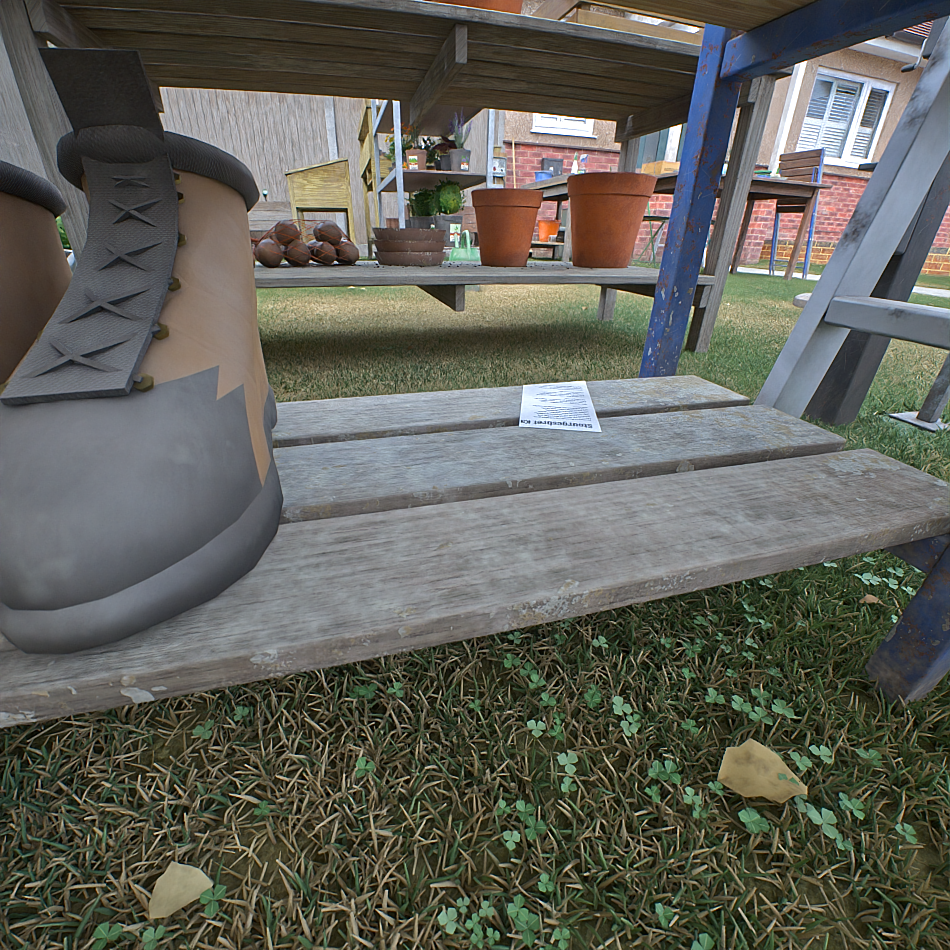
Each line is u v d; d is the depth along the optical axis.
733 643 0.334
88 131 0.197
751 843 0.217
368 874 0.207
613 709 0.281
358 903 0.196
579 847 0.225
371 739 0.263
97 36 0.740
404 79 1.000
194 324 0.198
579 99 1.129
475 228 5.494
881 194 0.339
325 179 3.703
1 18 0.580
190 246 0.224
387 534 0.222
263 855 0.219
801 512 0.246
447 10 0.701
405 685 0.293
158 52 0.828
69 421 0.144
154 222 0.212
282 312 1.666
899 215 0.348
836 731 0.268
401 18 0.707
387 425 0.347
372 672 0.316
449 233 2.712
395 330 1.344
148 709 0.286
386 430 0.342
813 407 0.752
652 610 0.363
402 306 1.819
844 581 0.381
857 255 0.357
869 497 0.262
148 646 0.159
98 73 0.185
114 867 0.207
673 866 0.211
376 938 0.185
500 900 0.206
